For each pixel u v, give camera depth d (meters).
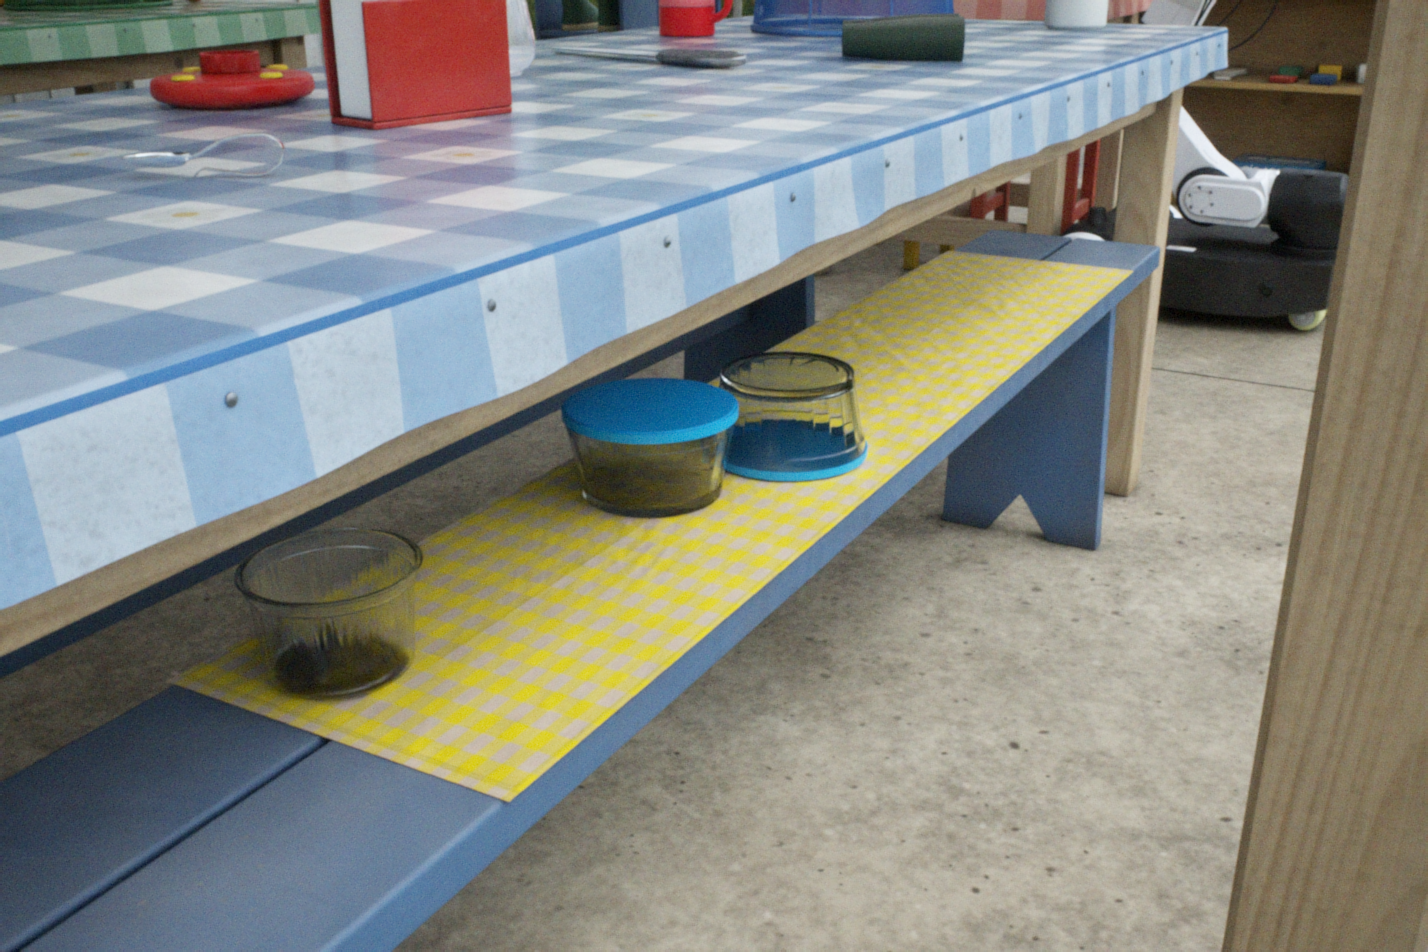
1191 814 1.495
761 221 0.879
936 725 1.665
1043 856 1.429
